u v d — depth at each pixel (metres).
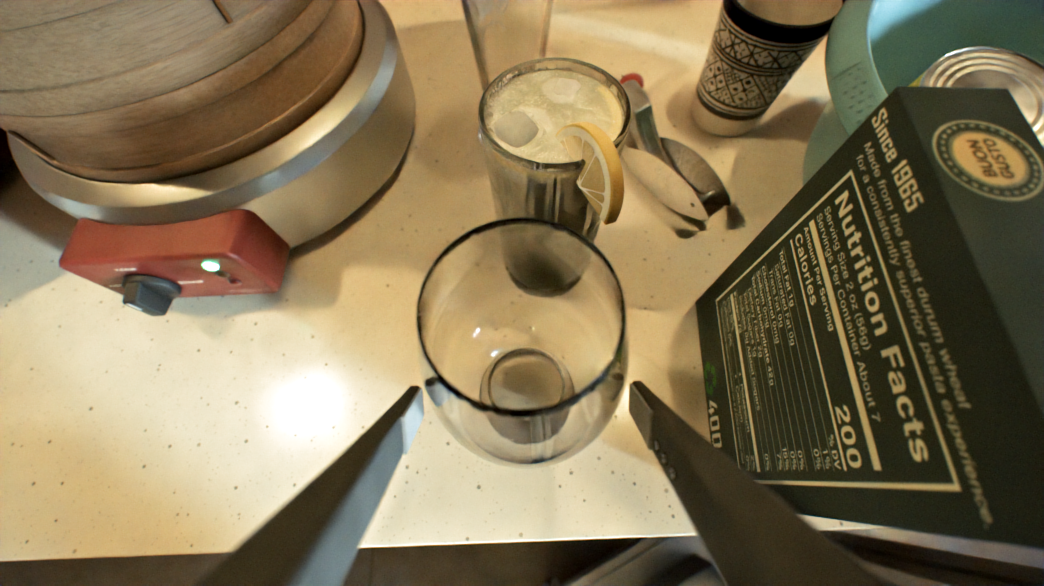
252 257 0.276
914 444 0.123
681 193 0.313
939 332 0.117
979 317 0.107
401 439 0.127
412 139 0.392
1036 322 0.101
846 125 0.220
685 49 0.431
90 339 0.316
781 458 0.189
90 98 0.209
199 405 0.290
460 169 0.374
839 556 0.070
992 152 0.124
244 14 0.220
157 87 0.215
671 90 0.406
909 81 0.344
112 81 0.205
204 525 0.258
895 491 0.129
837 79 0.230
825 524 0.245
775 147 0.370
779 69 0.305
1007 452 0.099
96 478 0.272
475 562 0.981
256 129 0.262
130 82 0.209
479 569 0.975
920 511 0.120
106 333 0.317
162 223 0.268
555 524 0.250
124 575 0.999
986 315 0.105
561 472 0.263
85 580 0.997
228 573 0.070
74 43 0.189
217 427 0.283
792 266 0.189
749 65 0.307
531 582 0.960
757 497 0.085
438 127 0.397
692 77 0.413
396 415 0.127
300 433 0.279
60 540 0.257
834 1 0.294
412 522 0.254
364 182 0.327
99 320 0.322
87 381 0.301
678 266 0.322
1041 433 0.092
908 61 0.329
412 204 0.359
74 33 0.186
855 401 0.147
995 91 0.134
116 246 0.263
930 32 0.312
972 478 0.106
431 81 0.426
